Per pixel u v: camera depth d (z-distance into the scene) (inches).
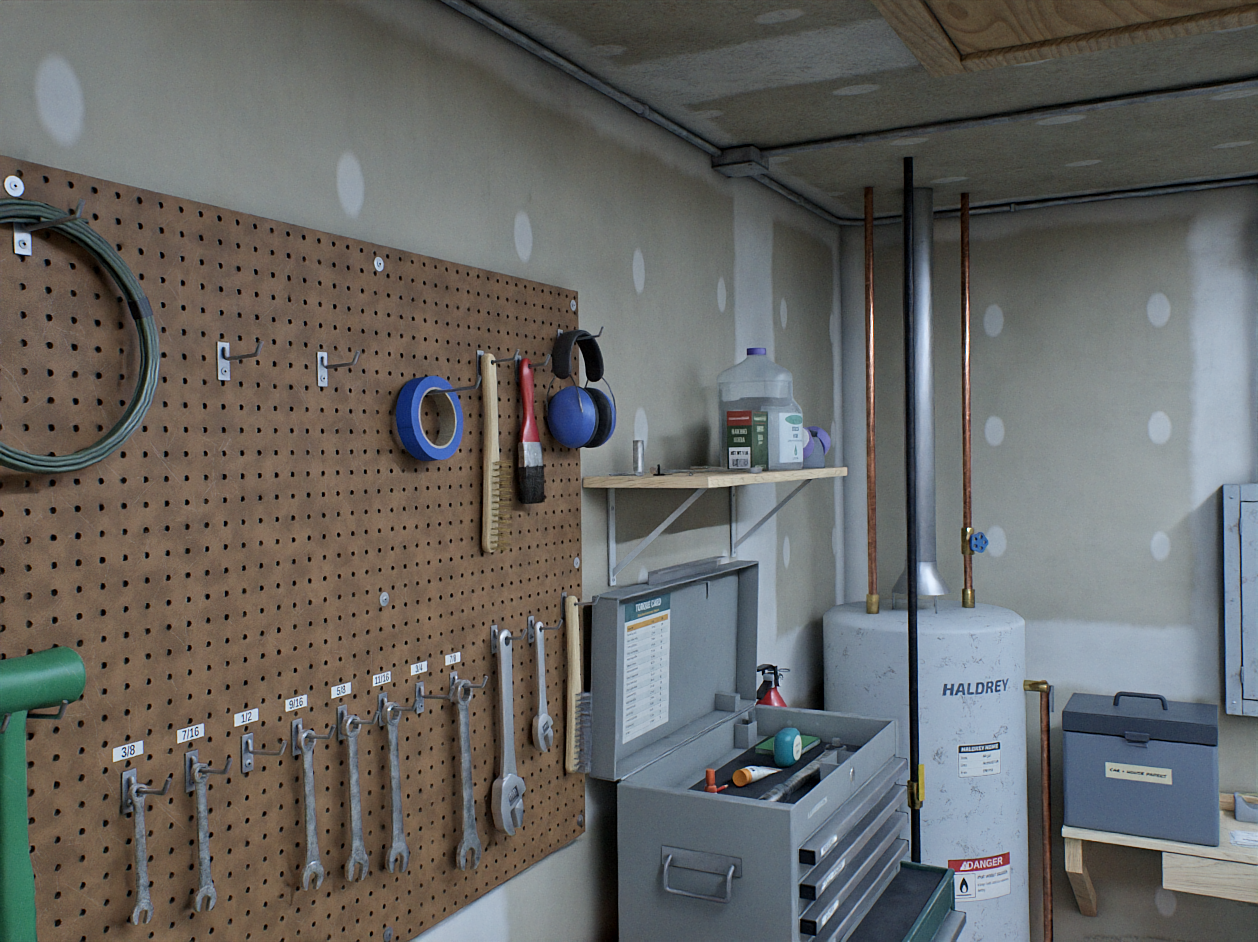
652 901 74.53
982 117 89.73
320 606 54.04
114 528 44.10
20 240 40.70
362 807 56.60
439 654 62.19
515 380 68.99
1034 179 111.65
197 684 47.59
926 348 114.26
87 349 43.13
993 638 107.27
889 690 107.75
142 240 45.35
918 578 114.09
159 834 45.91
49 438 41.72
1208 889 103.36
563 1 65.75
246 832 49.94
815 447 97.10
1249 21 69.10
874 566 113.89
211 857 48.40
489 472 64.96
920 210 114.06
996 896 107.46
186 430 47.29
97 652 43.43
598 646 76.08
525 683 69.82
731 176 101.37
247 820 50.14
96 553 43.41
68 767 42.35
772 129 92.60
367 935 56.91
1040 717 112.65
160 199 46.13
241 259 49.86
